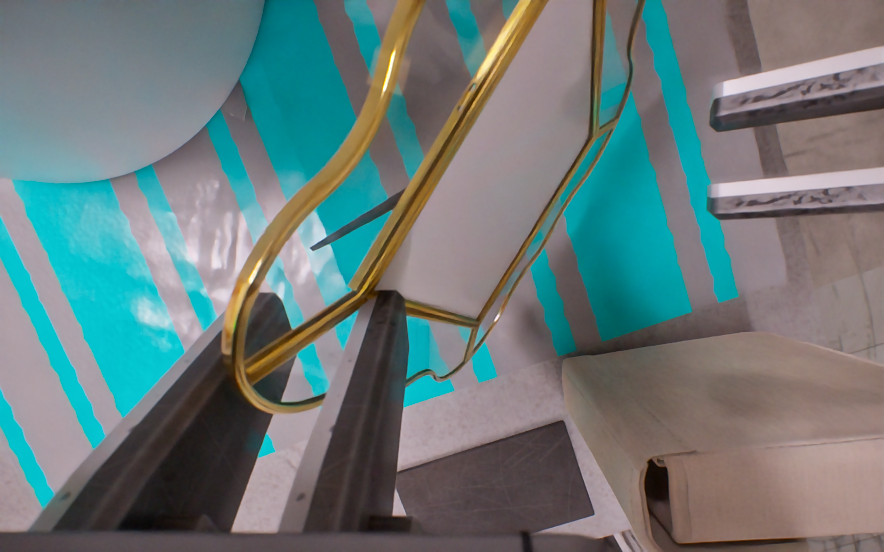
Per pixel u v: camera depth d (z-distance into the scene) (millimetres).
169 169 240
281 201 241
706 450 132
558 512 262
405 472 261
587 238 241
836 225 1104
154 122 202
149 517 54
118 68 163
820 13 1033
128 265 249
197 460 64
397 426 82
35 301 254
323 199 62
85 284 252
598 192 237
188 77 196
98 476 52
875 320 1138
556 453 257
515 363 252
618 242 240
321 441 56
